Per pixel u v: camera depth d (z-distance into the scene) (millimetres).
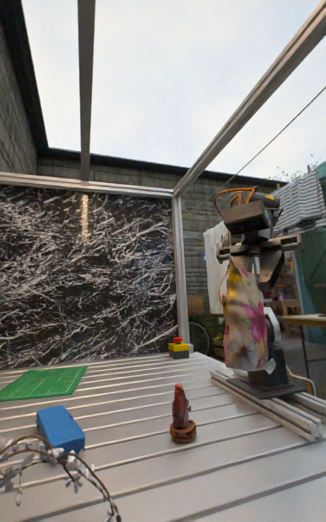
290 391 524
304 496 294
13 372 902
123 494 312
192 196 4589
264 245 420
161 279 1205
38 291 1033
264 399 503
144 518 273
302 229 1674
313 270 4775
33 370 903
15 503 301
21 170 2828
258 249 437
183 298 1184
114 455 387
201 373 802
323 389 2449
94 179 4054
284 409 455
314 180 1574
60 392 666
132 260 1182
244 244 456
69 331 1036
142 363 951
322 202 1530
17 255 1039
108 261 1147
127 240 1196
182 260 1217
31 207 1097
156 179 4422
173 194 1283
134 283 1161
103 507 290
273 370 556
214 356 4021
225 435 431
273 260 397
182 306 1166
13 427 490
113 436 442
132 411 539
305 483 314
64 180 1127
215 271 2661
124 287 1143
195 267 4298
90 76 627
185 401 438
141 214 1247
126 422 493
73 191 1169
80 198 1172
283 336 5703
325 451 376
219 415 505
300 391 531
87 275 1106
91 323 1068
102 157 4066
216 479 327
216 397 597
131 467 358
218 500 293
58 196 1143
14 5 1975
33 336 993
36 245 1069
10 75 2334
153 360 999
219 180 4879
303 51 550
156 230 1253
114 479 335
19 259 1038
